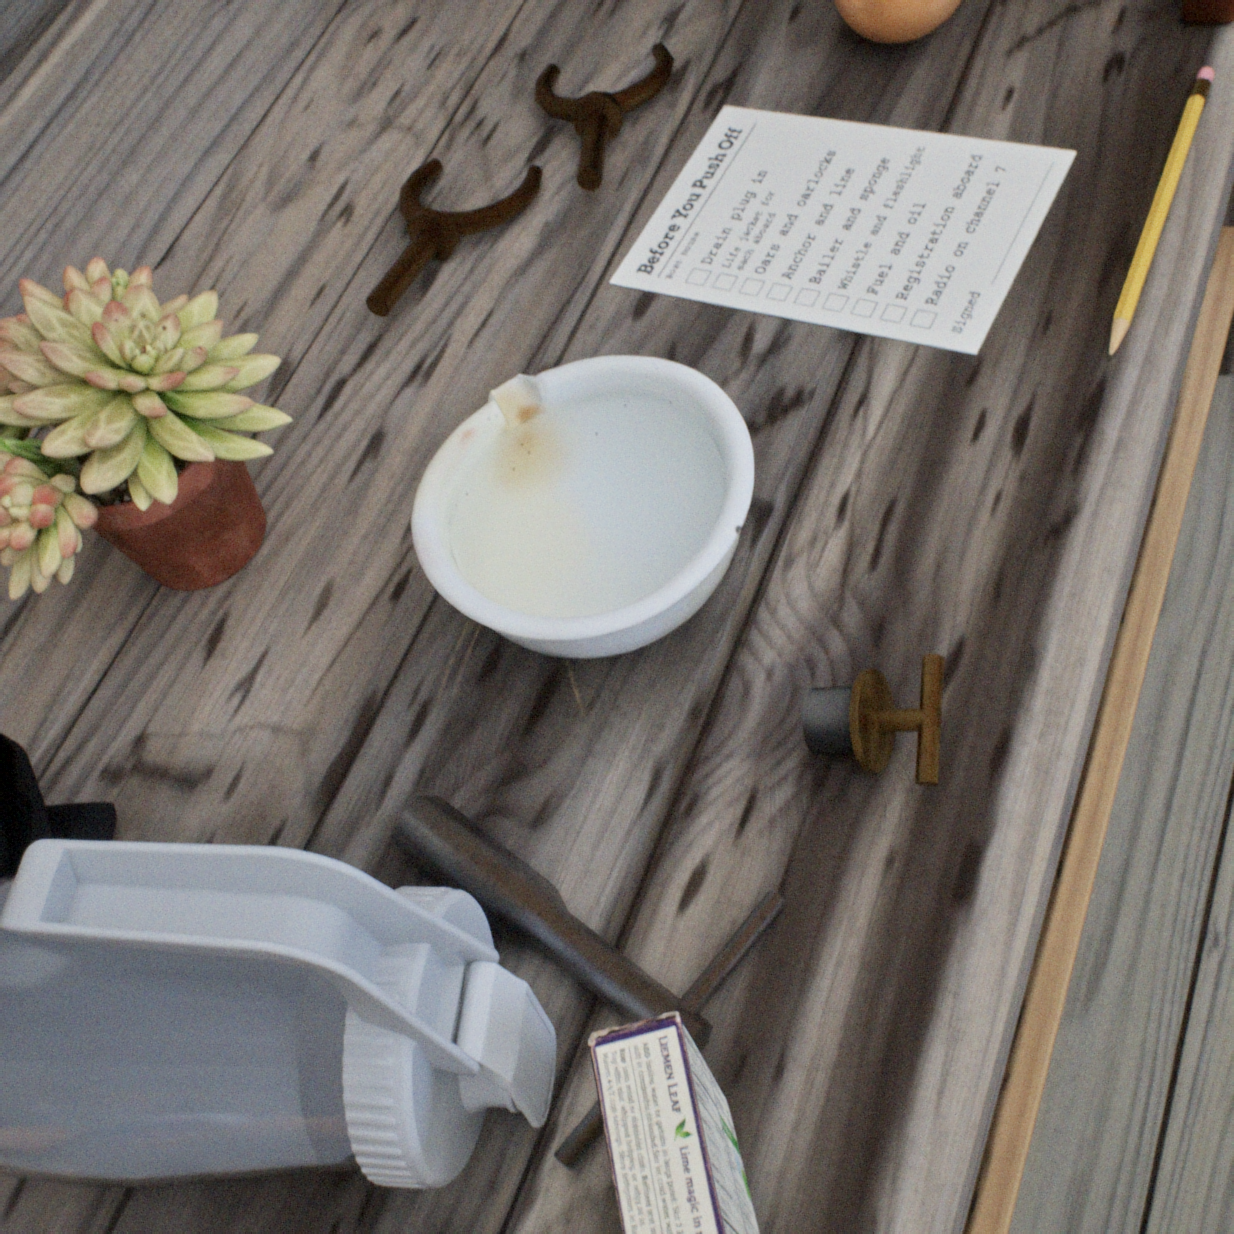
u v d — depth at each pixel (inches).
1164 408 23.77
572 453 24.31
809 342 26.19
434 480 22.88
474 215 29.25
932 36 30.05
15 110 27.78
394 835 22.56
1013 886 19.84
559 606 23.53
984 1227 42.52
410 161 31.84
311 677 24.64
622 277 28.18
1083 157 27.11
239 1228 19.74
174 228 31.99
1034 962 46.37
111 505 23.95
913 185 27.71
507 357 27.78
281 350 29.40
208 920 16.42
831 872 20.55
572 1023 20.30
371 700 24.06
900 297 26.21
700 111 30.46
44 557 22.37
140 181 30.88
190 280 31.33
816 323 26.36
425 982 17.45
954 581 22.72
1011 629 22.01
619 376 23.31
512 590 23.50
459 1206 19.22
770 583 23.51
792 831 21.03
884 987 19.48
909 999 19.32
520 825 22.14
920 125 28.63
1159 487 55.01
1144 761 58.54
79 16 28.96
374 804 22.96
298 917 16.37
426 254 28.89
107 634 26.26
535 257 29.16
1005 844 20.19
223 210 32.43
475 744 23.13
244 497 25.68
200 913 16.48
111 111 29.85
